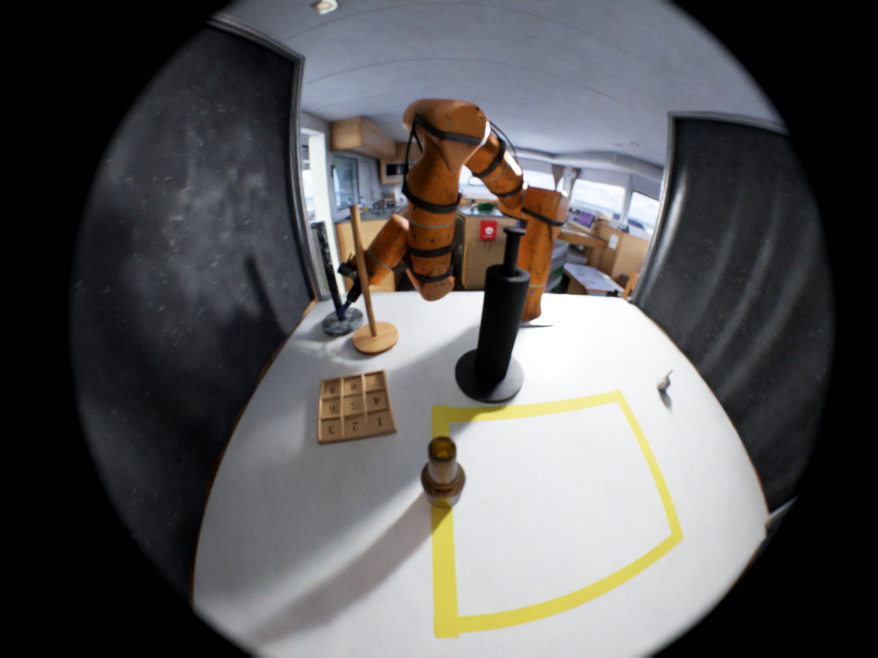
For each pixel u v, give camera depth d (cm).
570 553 19.2
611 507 24.3
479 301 83.6
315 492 27.4
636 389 47.2
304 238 66.3
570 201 323.6
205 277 27.4
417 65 66.4
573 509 26.1
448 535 24.4
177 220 16.1
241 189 32.9
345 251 217.6
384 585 15.9
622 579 11.0
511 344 43.5
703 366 46.1
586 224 273.2
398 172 300.6
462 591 15.9
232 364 36.1
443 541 23.5
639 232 224.5
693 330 52.4
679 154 40.6
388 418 42.2
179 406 17.9
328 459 33.5
